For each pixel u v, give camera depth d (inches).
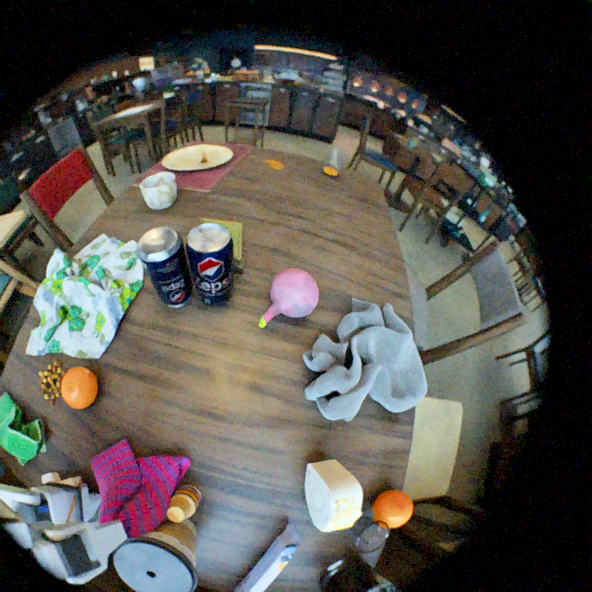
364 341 11.18
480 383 40.03
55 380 11.03
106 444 9.79
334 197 19.76
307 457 10.01
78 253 15.61
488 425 34.17
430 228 69.14
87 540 3.31
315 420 10.85
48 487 5.47
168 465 8.80
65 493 5.80
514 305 11.36
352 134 127.48
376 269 15.53
